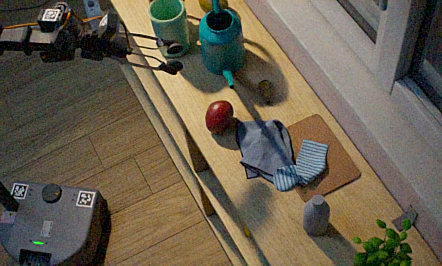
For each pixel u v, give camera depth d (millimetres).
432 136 1248
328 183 1534
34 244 2157
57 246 2148
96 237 2261
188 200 2383
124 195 2414
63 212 2214
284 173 1551
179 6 1699
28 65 2788
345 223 1480
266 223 1496
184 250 2279
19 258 2145
